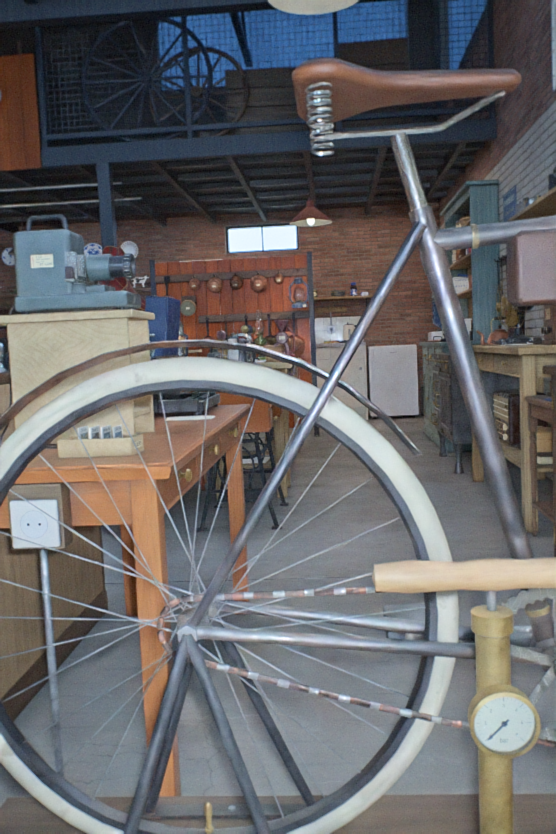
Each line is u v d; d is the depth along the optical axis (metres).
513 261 0.973
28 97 6.313
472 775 1.668
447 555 1.018
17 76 6.303
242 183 7.396
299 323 7.785
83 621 2.577
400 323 9.694
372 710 1.983
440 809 1.215
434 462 5.880
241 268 7.770
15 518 1.418
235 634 0.997
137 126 6.421
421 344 7.575
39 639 2.201
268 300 7.784
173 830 1.087
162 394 2.439
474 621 0.769
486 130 6.133
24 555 2.121
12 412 1.036
